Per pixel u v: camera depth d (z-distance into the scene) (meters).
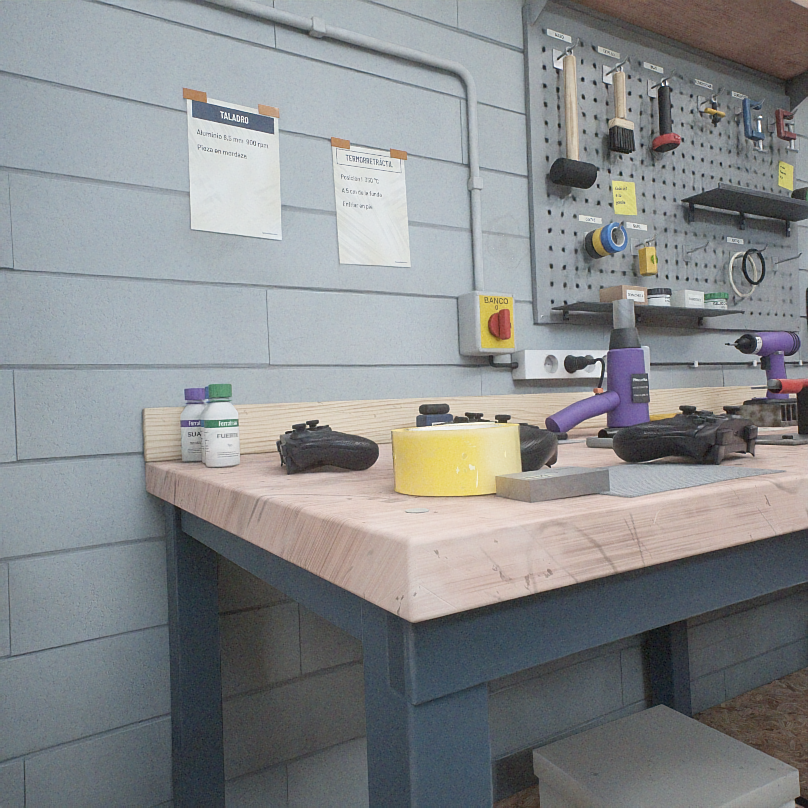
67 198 0.937
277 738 1.079
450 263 1.280
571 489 0.453
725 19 1.564
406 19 1.238
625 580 0.471
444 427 0.567
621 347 1.126
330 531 0.419
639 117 1.550
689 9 1.515
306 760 1.104
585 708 1.442
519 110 1.380
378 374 1.191
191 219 1.022
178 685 0.916
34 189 0.916
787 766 1.034
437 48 1.274
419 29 1.253
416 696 0.379
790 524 0.518
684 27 1.587
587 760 1.063
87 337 0.945
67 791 0.923
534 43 1.383
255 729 1.060
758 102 1.724
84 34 0.954
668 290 1.456
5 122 0.901
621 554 0.419
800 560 0.587
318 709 1.117
